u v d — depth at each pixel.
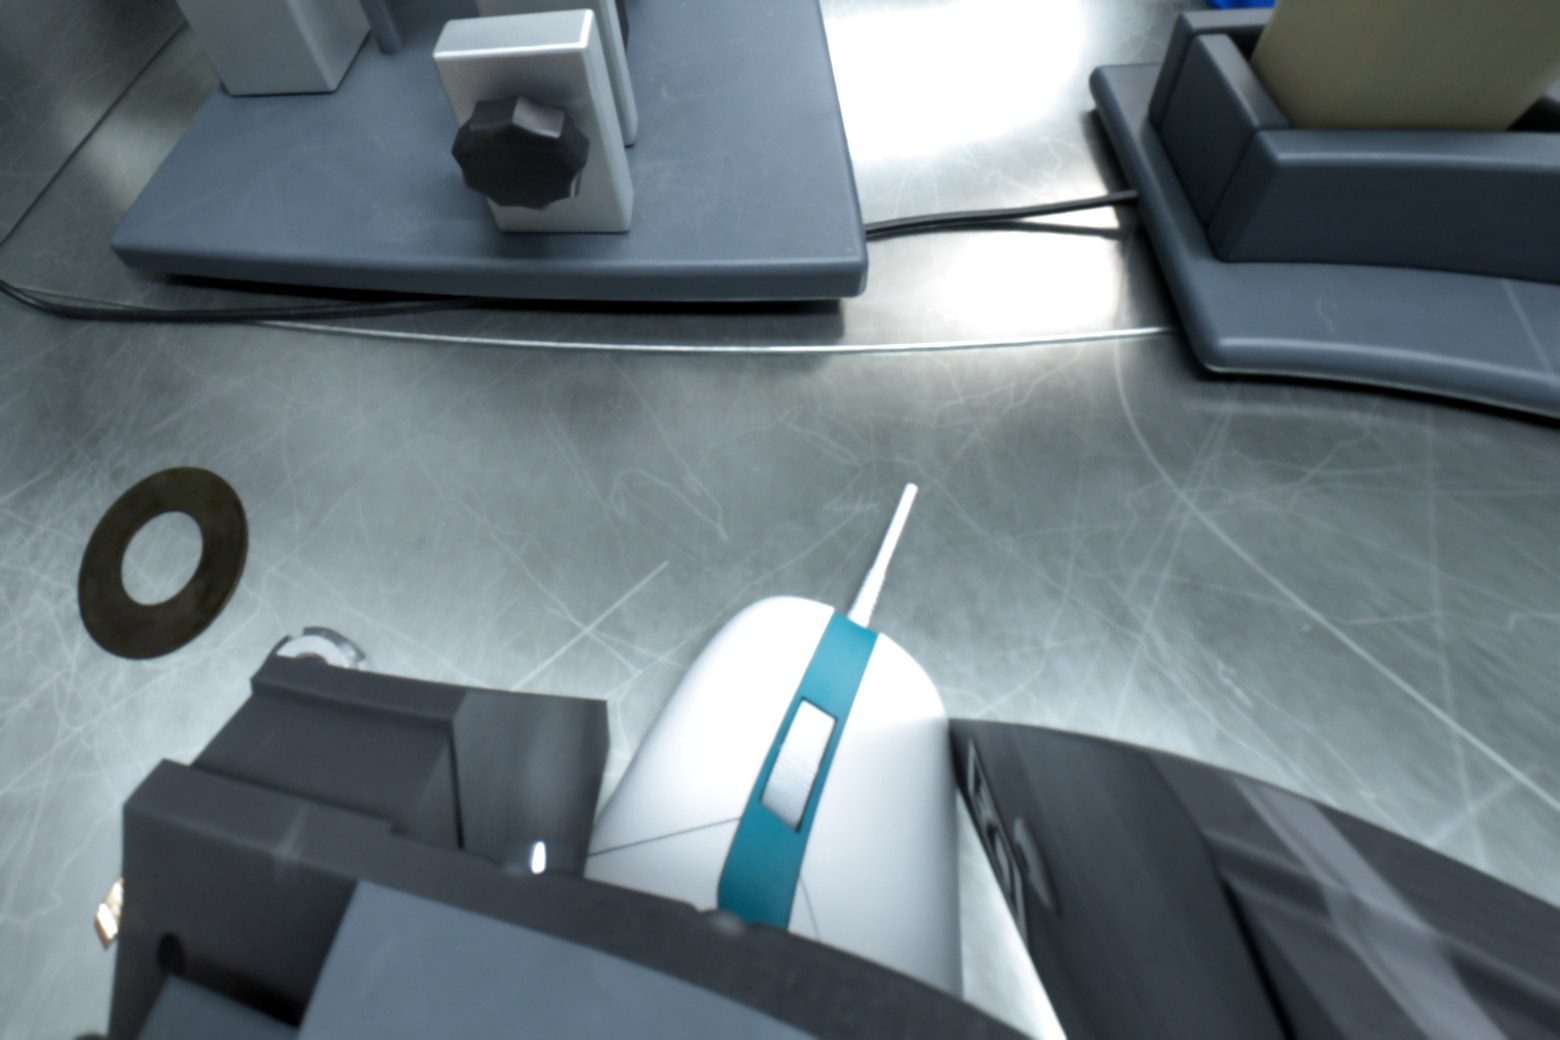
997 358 0.172
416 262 0.221
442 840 0.058
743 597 0.145
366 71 0.309
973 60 0.261
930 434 0.162
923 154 0.234
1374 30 0.126
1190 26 0.174
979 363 0.173
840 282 0.186
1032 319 0.177
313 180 0.261
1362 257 0.143
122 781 0.136
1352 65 0.131
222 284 0.264
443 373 0.214
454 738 0.063
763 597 0.144
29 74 0.336
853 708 0.107
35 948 0.120
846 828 0.093
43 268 0.291
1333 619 0.114
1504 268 0.134
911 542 0.144
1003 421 0.159
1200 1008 0.052
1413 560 0.117
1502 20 0.117
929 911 0.088
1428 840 0.099
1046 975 0.080
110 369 0.240
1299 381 0.142
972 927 0.098
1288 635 0.113
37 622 0.169
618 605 0.150
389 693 0.068
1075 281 0.181
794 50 0.255
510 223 0.217
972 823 0.097
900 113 0.251
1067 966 0.073
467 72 0.184
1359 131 0.134
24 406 0.233
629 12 0.298
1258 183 0.141
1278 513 0.125
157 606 0.168
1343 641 0.112
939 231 0.209
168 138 0.349
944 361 0.176
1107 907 0.061
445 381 0.212
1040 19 0.268
